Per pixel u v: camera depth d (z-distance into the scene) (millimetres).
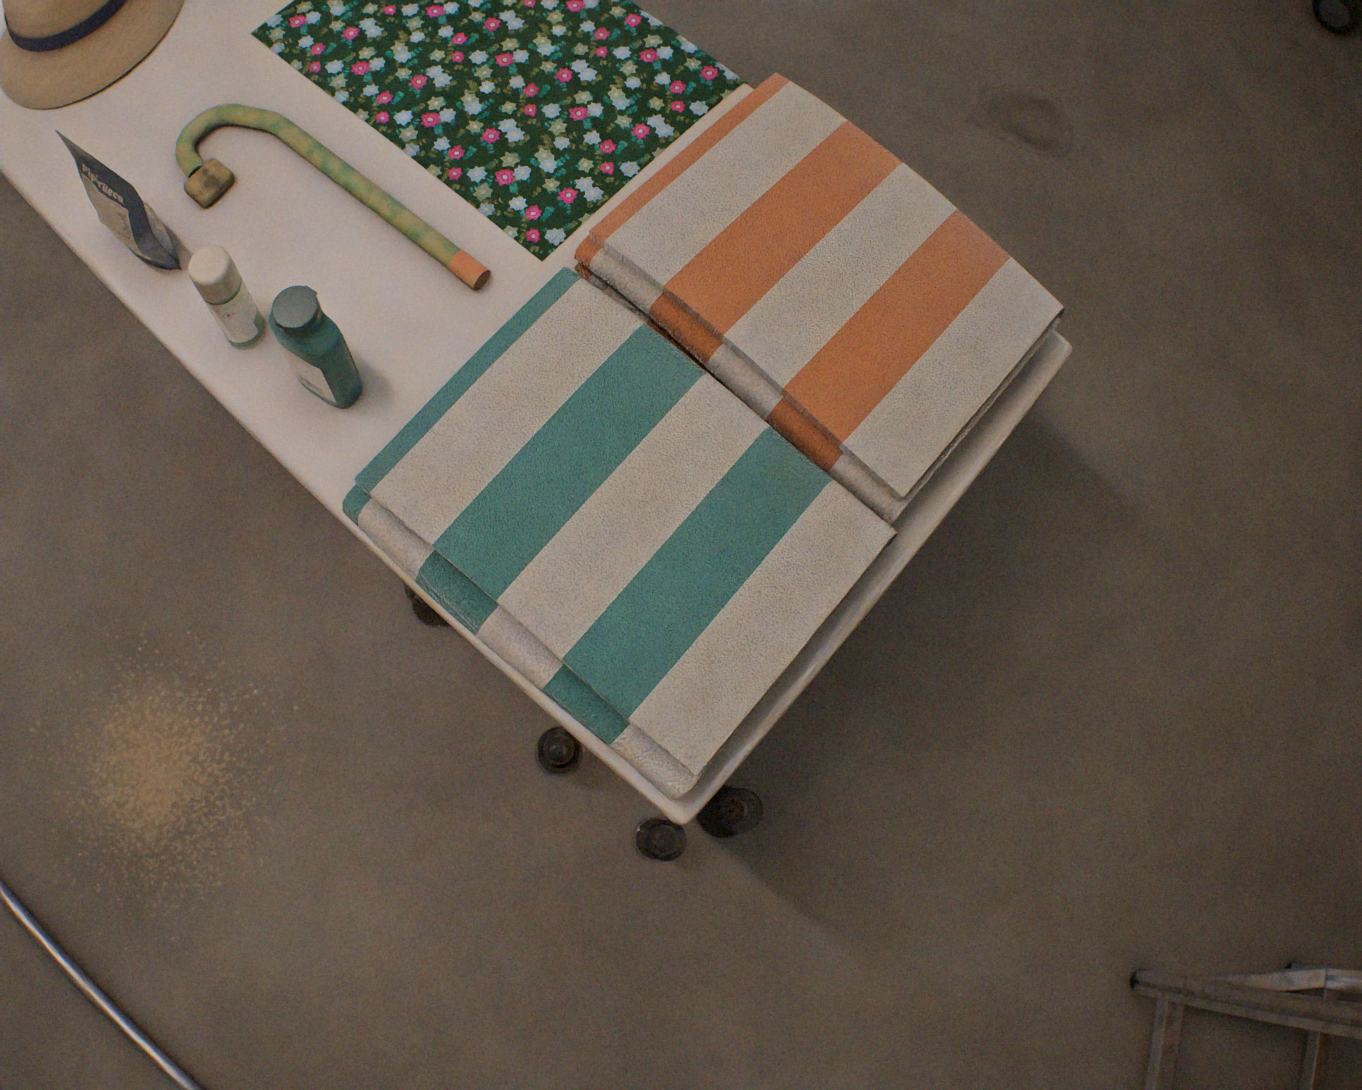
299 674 1733
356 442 1074
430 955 1645
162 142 1137
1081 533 1923
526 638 982
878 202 1108
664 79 1211
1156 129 2180
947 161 2090
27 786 1633
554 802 1725
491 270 1132
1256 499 1980
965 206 2067
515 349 1034
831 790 1771
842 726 1798
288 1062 1574
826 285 1077
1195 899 1778
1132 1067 1692
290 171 1141
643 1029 1648
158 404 1817
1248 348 2064
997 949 1729
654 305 1075
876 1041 1674
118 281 1091
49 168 1118
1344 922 1789
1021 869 1766
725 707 974
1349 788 1856
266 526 1786
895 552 1099
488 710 1751
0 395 1790
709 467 1020
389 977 1629
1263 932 1772
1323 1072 1578
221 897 1630
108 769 1658
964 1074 1670
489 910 1673
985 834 1775
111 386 1816
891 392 1058
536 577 979
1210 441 1999
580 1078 1618
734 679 980
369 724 1726
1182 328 2055
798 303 1069
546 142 1175
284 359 1088
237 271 977
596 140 1182
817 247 1086
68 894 1597
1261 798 1835
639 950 1680
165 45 1171
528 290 1130
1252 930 1771
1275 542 1963
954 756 1803
